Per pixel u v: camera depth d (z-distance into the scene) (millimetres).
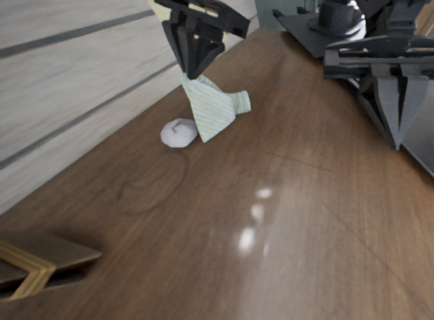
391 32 137
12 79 162
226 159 226
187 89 214
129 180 203
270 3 716
